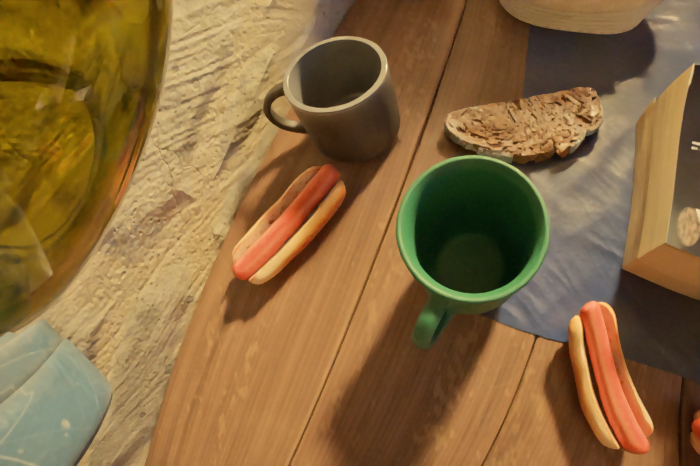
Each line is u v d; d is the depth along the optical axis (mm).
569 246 286
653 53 320
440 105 365
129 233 261
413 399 281
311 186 323
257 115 368
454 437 261
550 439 235
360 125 302
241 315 342
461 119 337
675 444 207
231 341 336
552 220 298
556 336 265
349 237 342
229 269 362
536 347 269
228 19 279
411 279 315
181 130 282
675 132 203
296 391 306
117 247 252
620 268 264
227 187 361
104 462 258
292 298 336
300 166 381
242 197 388
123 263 261
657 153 225
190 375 334
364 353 304
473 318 291
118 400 273
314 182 323
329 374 307
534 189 202
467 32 392
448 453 257
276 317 333
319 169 335
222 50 290
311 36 405
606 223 281
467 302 193
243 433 302
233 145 350
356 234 341
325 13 412
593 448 221
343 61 336
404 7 431
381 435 276
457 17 404
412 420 275
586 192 296
